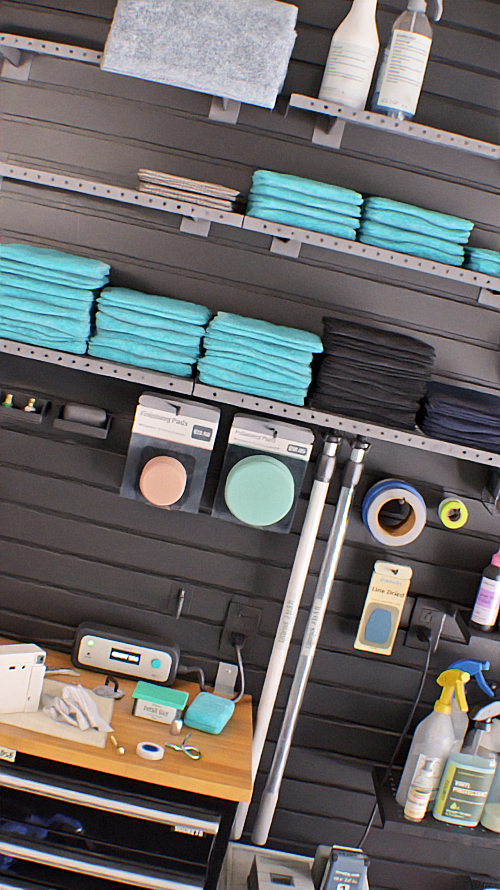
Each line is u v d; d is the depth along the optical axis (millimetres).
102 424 2527
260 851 2677
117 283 2540
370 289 2547
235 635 2647
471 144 2203
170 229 2536
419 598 2654
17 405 2574
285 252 2530
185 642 2672
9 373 2569
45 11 2454
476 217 2524
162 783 2206
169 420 2486
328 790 2735
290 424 2541
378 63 2468
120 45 2140
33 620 2661
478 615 2531
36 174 2204
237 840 2755
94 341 2284
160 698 2405
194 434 2494
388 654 2617
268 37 2146
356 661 2683
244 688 2691
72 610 2657
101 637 2568
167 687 2601
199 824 2230
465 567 2664
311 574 2654
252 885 2462
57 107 2476
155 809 2231
